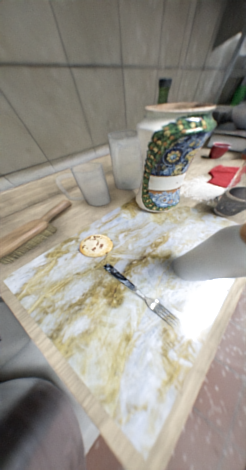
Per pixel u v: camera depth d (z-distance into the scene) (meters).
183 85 0.576
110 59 0.342
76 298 0.239
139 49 0.372
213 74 0.669
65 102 0.335
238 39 0.629
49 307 0.231
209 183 0.480
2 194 0.354
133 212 0.392
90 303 0.233
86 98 0.360
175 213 0.383
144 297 0.226
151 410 0.155
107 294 0.242
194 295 0.236
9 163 0.337
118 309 0.226
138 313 0.221
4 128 0.291
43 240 0.330
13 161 0.340
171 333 0.202
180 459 0.549
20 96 0.277
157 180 0.280
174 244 0.311
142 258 0.289
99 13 0.279
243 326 0.833
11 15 0.215
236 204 0.302
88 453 0.564
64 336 0.204
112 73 0.365
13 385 0.372
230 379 0.689
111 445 0.142
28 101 0.290
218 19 0.485
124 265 0.280
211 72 0.648
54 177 0.422
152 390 0.165
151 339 0.198
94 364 0.182
